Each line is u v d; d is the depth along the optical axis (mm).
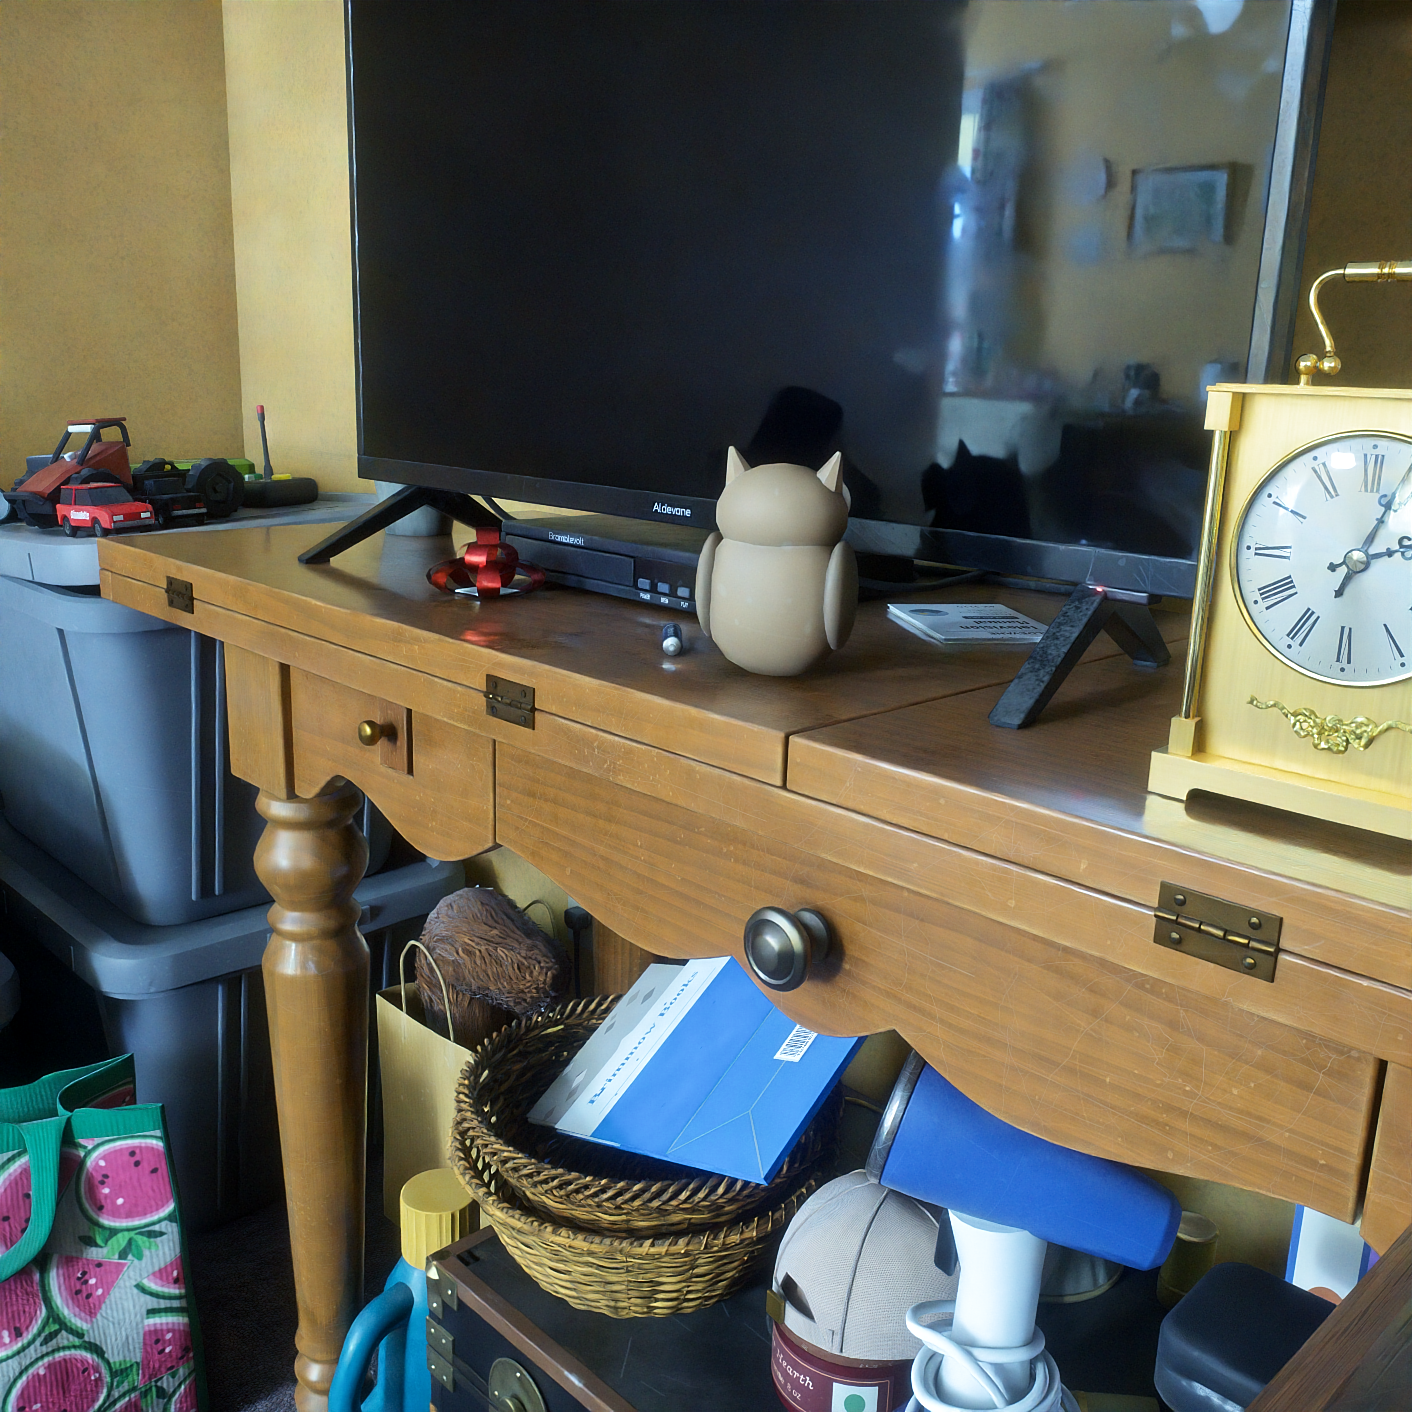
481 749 796
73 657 1280
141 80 1711
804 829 585
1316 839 472
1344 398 462
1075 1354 880
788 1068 868
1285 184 572
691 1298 890
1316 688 483
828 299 748
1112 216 628
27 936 1524
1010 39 650
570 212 881
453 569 871
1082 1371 865
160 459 1520
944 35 674
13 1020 1675
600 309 875
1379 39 801
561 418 918
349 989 1046
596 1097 950
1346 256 831
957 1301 714
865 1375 789
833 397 756
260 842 1025
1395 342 819
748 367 795
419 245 999
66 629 1221
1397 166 804
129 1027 1350
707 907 674
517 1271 942
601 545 895
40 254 1669
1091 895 488
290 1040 1043
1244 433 487
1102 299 637
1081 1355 879
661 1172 980
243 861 1398
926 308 705
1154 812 495
